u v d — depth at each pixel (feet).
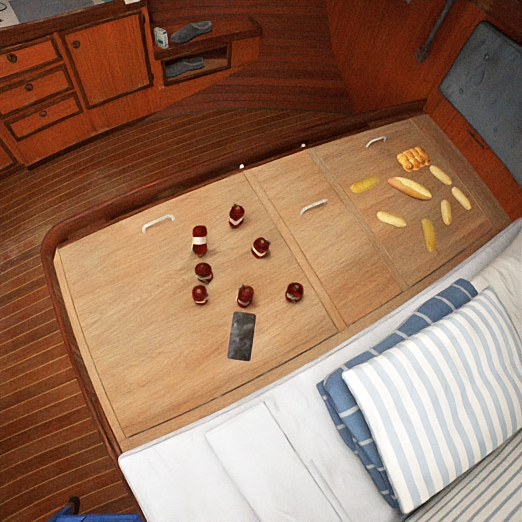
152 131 6.220
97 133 5.898
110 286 3.426
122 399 2.988
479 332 2.284
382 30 4.955
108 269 3.497
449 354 2.216
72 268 3.458
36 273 4.891
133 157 5.933
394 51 4.995
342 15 5.573
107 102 5.330
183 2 5.256
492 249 3.631
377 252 3.887
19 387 4.151
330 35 6.203
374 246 3.903
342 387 2.429
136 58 4.858
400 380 2.146
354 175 4.298
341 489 2.474
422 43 4.391
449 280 3.393
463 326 2.326
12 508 3.510
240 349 3.273
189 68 5.816
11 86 3.997
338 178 4.249
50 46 3.856
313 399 2.785
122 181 5.706
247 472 2.372
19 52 3.690
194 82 6.042
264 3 5.538
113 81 5.028
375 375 2.201
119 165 5.839
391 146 4.606
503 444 2.379
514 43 3.177
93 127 5.714
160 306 3.399
